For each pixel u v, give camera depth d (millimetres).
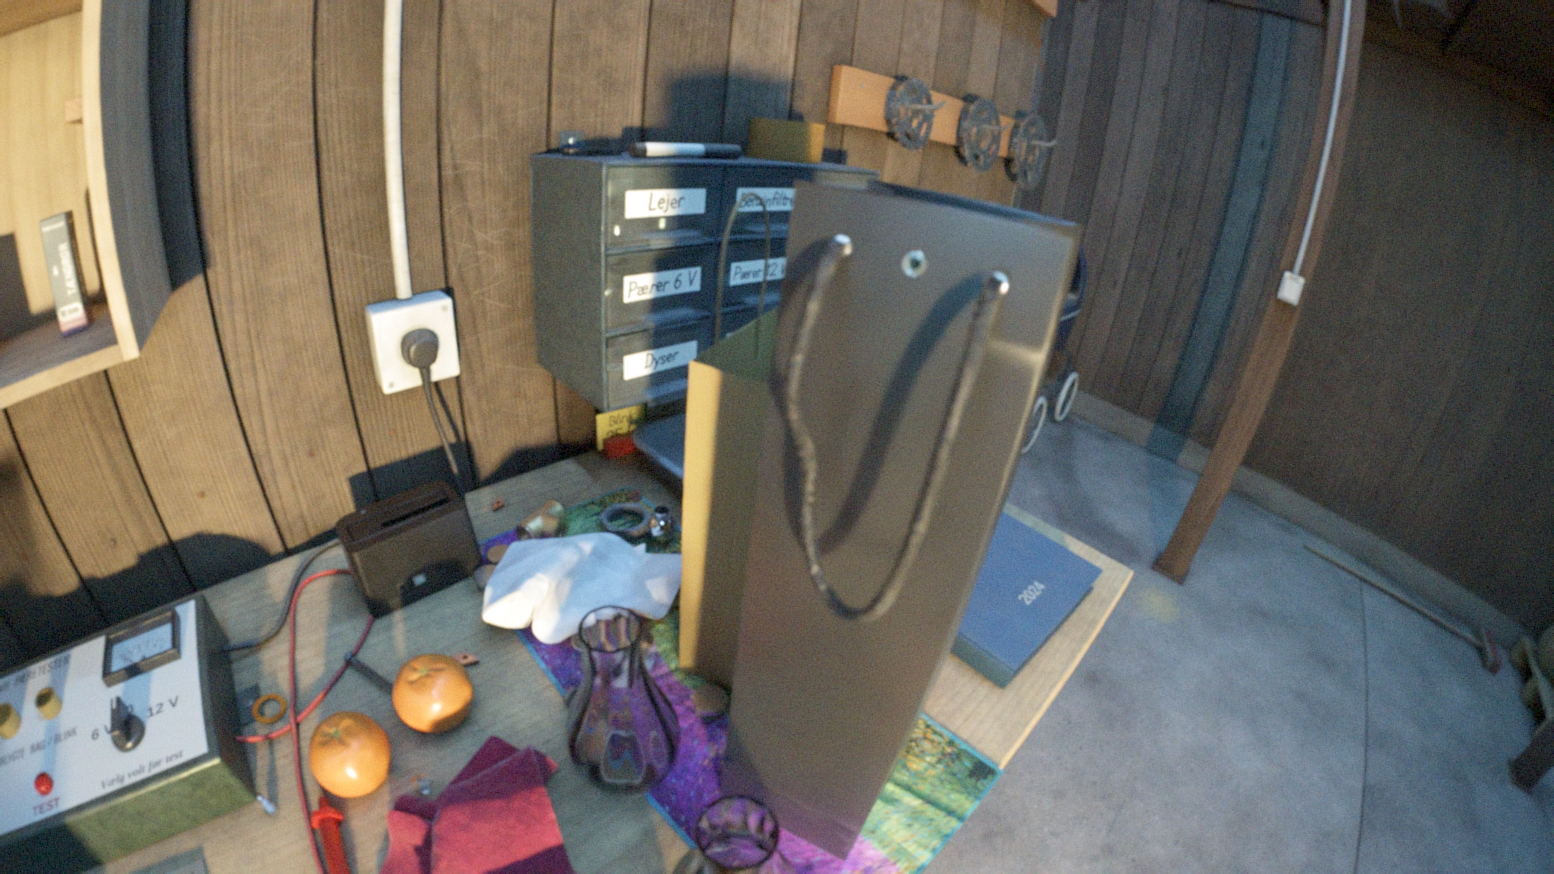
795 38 727
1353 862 957
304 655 427
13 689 224
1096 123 2718
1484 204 1358
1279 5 1753
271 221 412
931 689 364
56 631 335
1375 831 1019
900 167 1009
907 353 211
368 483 592
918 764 425
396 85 425
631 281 547
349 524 486
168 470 412
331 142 420
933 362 207
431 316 533
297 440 513
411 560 496
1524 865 667
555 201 552
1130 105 2546
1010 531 667
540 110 553
